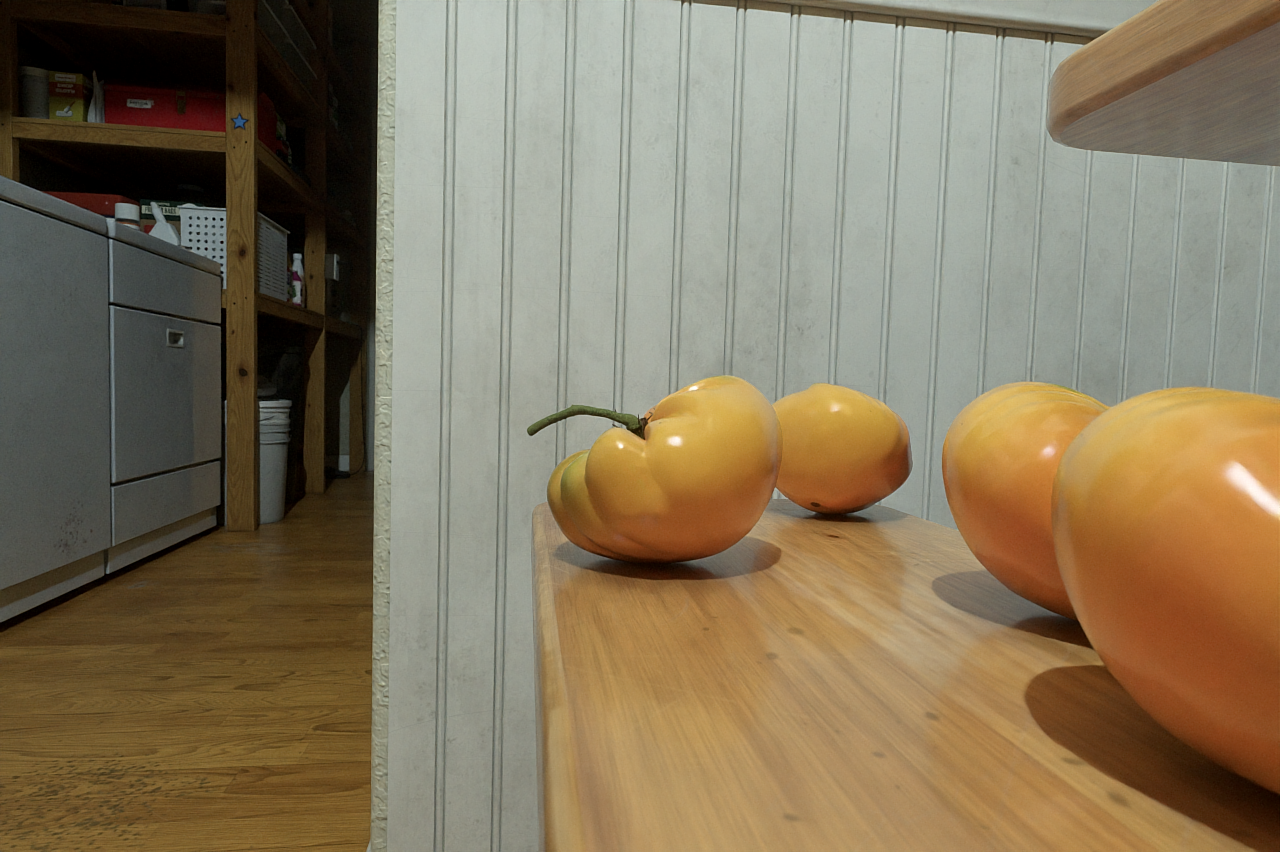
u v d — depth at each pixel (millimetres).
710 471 319
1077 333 748
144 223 2733
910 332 722
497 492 674
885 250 715
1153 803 162
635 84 670
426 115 646
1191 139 492
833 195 702
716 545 346
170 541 2249
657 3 668
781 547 417
